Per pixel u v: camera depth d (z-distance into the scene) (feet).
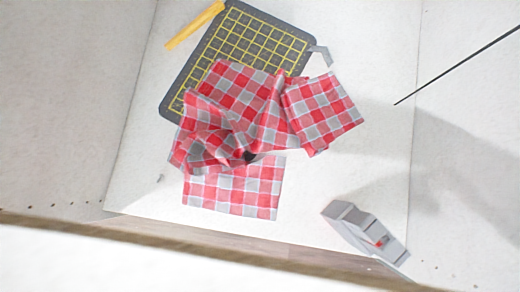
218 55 1.623
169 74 1.616
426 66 1.519
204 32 1.665
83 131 1.239
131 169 1.512
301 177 1.493
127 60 1.489
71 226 0.349
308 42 1.638
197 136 1.424
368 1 1.691
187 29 1.607
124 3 1.391
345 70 1.607
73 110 1.161
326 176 1.493
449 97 1.267
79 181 1.266
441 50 1.400
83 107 1.216
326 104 1.549
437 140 1.303
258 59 1.618
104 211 1.500
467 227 1.034
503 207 0.901
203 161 1.376
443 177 1.215
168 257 0.311
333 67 1.612
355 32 1.653
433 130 1.349
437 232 1.198
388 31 1.651
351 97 1.576
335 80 1.585
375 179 1.486
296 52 1.626
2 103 0.878
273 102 1.450
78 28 1.124
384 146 1.520
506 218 0.885
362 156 1.511
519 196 0.854
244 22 1.664
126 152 1.531
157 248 0.315
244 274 0.307
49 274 0.310
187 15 1.689
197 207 1.470
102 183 1.441
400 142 1.523
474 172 1.042
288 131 1.510
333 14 1.677
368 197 1.469
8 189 0.943
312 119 1.490
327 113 1.531
